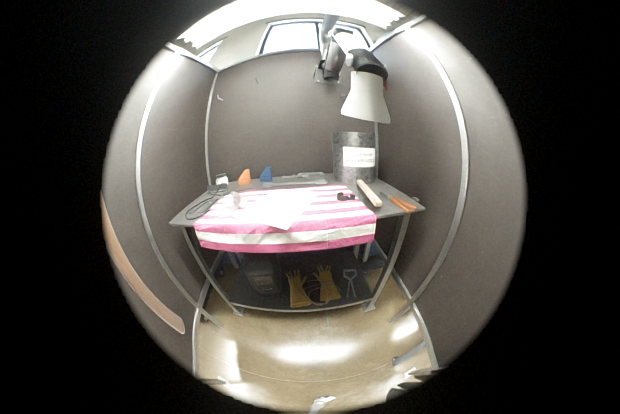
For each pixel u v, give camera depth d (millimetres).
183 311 225
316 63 712
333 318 784
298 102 837
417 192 611
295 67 716
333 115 890
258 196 633
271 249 426
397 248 597
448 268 316
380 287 709
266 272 725
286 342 556
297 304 751
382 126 854
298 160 979
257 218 442
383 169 954
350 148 700
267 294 811
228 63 592
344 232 428
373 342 478
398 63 372
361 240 445
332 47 392
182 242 530
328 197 592
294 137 923
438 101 277
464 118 158
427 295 396
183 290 350
